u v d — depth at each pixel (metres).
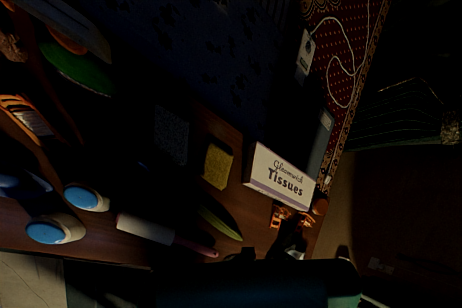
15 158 0.282
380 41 1.008
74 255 0.372
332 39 0.774
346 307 0.169
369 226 1.129
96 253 0.393
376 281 0.887
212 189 0.495
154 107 0.362
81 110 0.306
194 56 0.480
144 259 0.457
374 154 1.112
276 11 0.603
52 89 0.279
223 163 0.477
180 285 0.057
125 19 0.391
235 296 0.062
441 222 0.861
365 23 0.835
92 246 0.385
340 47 0.811
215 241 0.558
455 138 0.716
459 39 0.721
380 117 0.957
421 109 0.813
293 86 0.749
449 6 0.779
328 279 0.182
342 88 0.904
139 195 0.387
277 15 0.608
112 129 0.338
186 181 0.450
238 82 0.564
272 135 0.788
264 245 0.680
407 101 0.851
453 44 0.740
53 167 0.311
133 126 0.354
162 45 0.441
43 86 0.273
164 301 0.056
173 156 0.405
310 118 0.855
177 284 0.057
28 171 0.280
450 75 0.761
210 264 0.065
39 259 0.705
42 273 0.725
